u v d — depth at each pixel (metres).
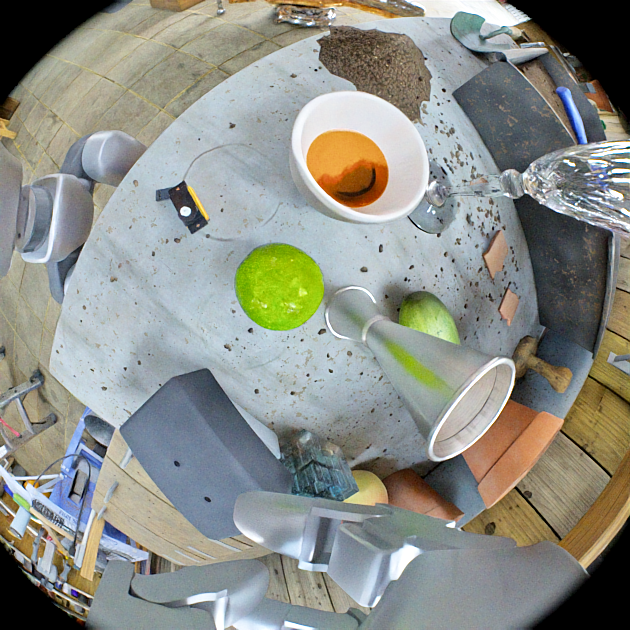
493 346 0.235
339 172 0.106
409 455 0.272
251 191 0.124
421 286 0.176
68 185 0.138
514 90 0.054
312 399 0.190
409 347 0.084
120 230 0.110
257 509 0.060
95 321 0.124
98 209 0.658
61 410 0.898
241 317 0.152
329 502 0.064
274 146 0.116
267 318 0.110
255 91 0.095
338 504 0.062
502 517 0.181
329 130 0.094
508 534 0.149
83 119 0.393
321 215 0.139
